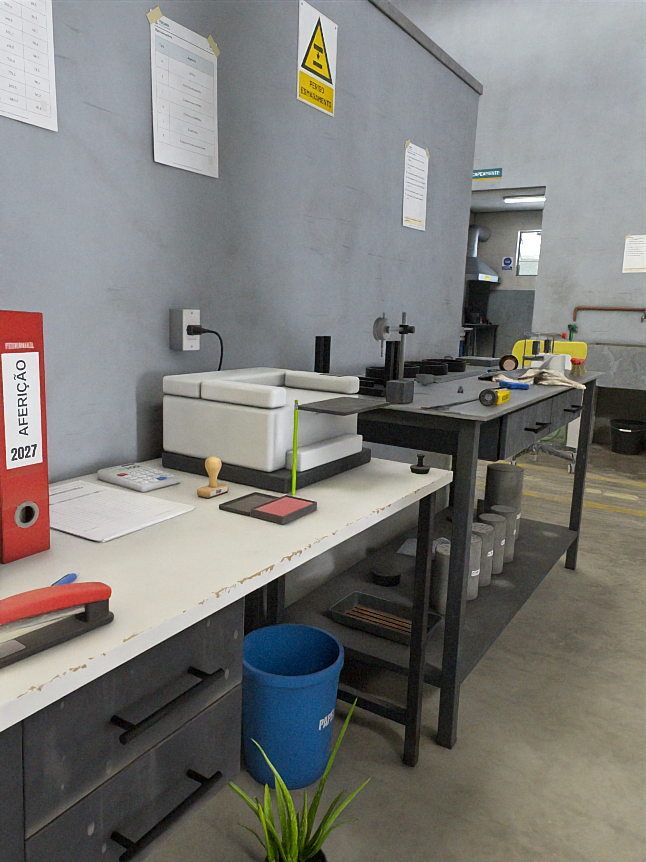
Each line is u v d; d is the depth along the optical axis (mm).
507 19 5909
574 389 2523
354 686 2018
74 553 986
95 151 1355
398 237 2533
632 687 2086
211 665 940
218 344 1739
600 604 2661
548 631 2417
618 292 5713
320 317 2140
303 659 1750
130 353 1494
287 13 1814
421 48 2496
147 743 849
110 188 1395
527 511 3844
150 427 1573
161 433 1605
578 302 5888
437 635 1974
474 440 1612
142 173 1461
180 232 1577
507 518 2523
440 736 1763
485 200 11236
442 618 1994
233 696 994
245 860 1389
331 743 1756
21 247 1245
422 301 2794
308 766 1580
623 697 2029
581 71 5656
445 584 2086
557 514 3812
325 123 2029
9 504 933
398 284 2584
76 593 742
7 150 1202
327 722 1592
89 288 1381
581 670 2167
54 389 1340
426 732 1818
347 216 2203
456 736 1807
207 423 1409
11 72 1189
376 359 2507
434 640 1944
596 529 3578
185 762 919
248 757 1614
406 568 2464
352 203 2219
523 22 5844
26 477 951
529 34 5831
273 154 1835
